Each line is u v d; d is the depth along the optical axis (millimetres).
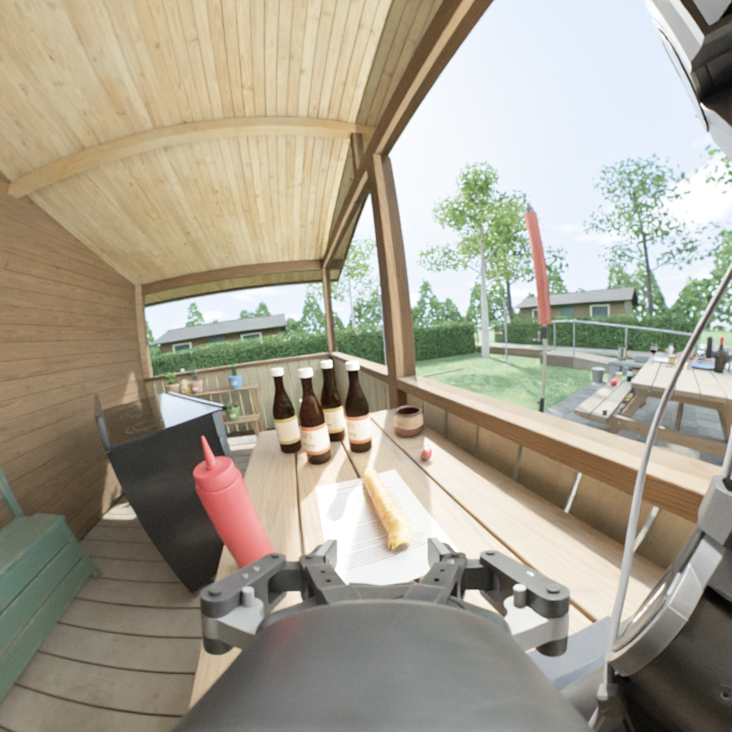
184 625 412
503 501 283
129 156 568
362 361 1418
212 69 383
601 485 196
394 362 819
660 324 2942
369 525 286
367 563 217
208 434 828
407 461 457
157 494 565
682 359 59
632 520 56
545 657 55
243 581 58
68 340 824
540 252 1609
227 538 167
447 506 304
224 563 199
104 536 681
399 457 478
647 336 3364
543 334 1784
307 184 1289
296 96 644
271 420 2351
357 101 729
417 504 320
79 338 930
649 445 67
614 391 1410
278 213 1507
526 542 196
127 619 325
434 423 663
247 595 51
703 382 523
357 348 7094
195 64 331
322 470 449
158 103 411
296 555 230
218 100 536
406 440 557
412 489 362
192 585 562
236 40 302
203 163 853
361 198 1043
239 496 181
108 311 1258
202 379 2052
